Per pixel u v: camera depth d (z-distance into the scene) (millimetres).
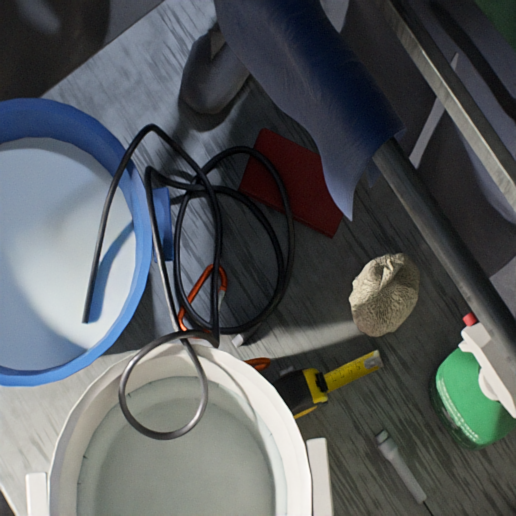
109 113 1501
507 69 1224
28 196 1413
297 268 1471
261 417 1372
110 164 1402
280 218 1481
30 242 1404
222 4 1046
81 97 1504
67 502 1329
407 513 1422
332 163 994
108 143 1374
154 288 1464
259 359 1408
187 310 1446
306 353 1453
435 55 1255
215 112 1483
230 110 1504
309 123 1039
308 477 1309
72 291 1395
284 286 1459
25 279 1396
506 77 1238
